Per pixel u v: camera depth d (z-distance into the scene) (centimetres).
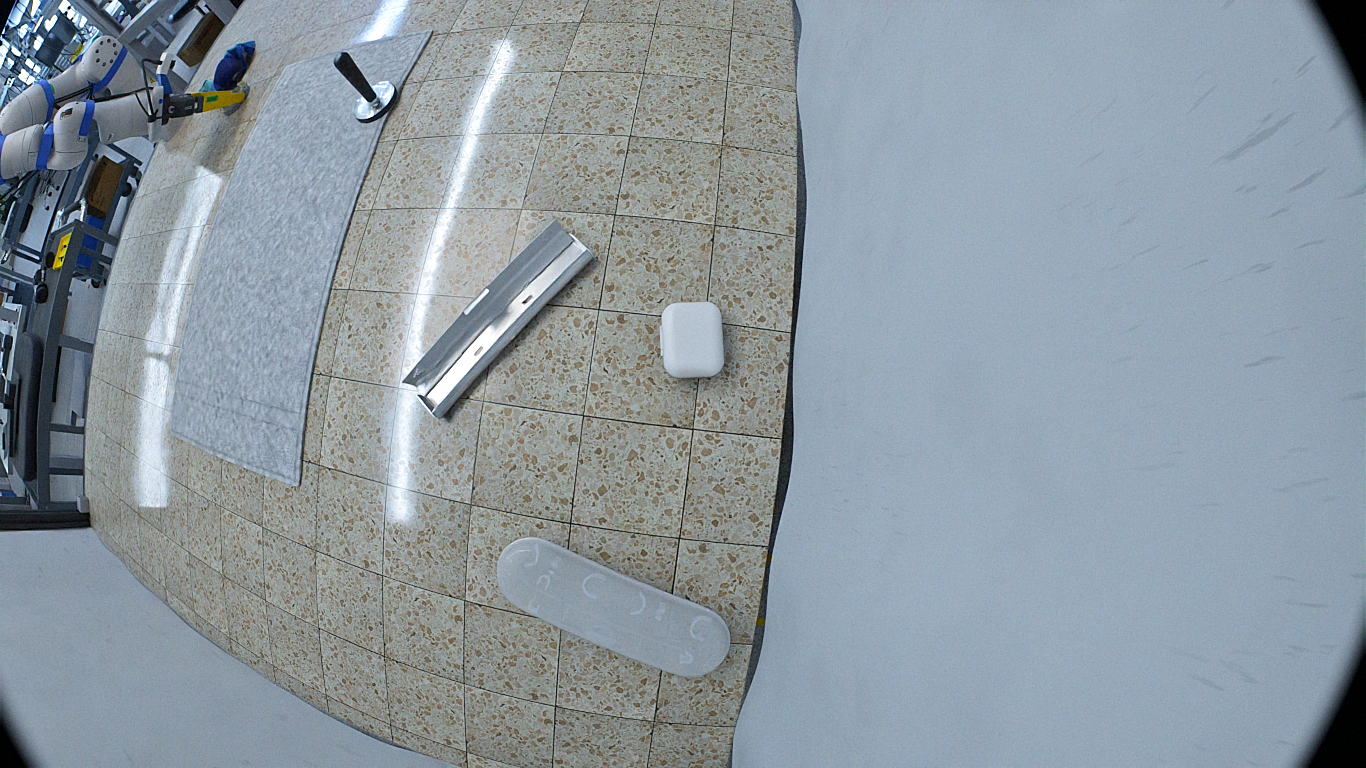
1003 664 9.5
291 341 41.6
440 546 39.2
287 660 36.7
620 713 36.9
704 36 47.1
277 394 40.8
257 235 43.7
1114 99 6.4
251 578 38.1
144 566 37.3
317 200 44.1
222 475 39.8
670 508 39.8
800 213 126.1
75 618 17.5
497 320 42.1
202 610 37.0
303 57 49.0
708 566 39.1
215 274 43.1
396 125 45.8
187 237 44.7
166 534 38.3
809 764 20.6
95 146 84.3
